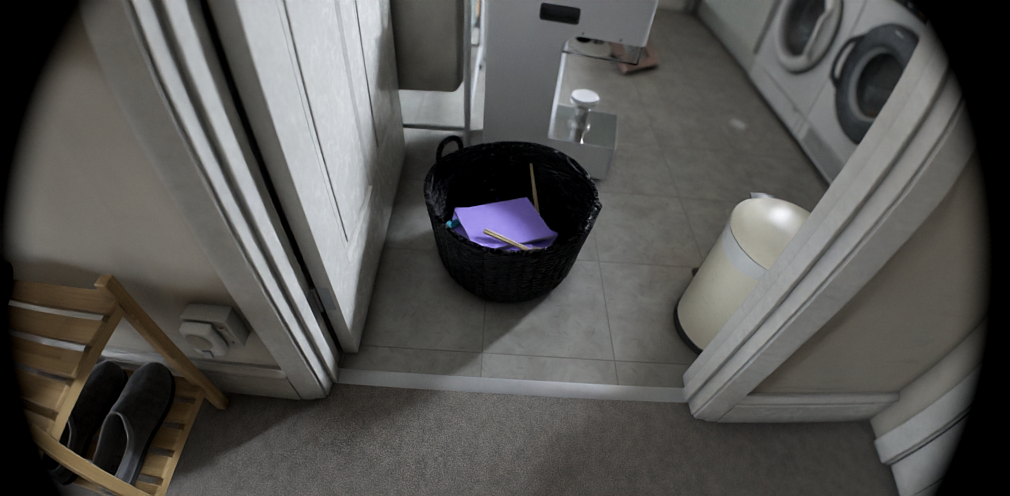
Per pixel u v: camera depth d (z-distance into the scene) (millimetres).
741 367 804
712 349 916
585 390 1012
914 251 546
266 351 827
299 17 616
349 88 900
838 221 563
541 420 961
